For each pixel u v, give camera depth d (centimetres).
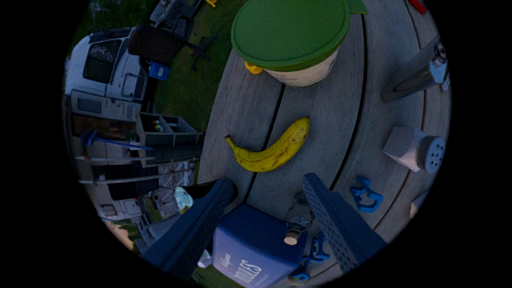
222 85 72.2
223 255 11.1
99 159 32.6
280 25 11.0
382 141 11.8
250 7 13.9
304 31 9.7
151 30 74.7
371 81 14.1
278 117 21.3
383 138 11.8
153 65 201.0
